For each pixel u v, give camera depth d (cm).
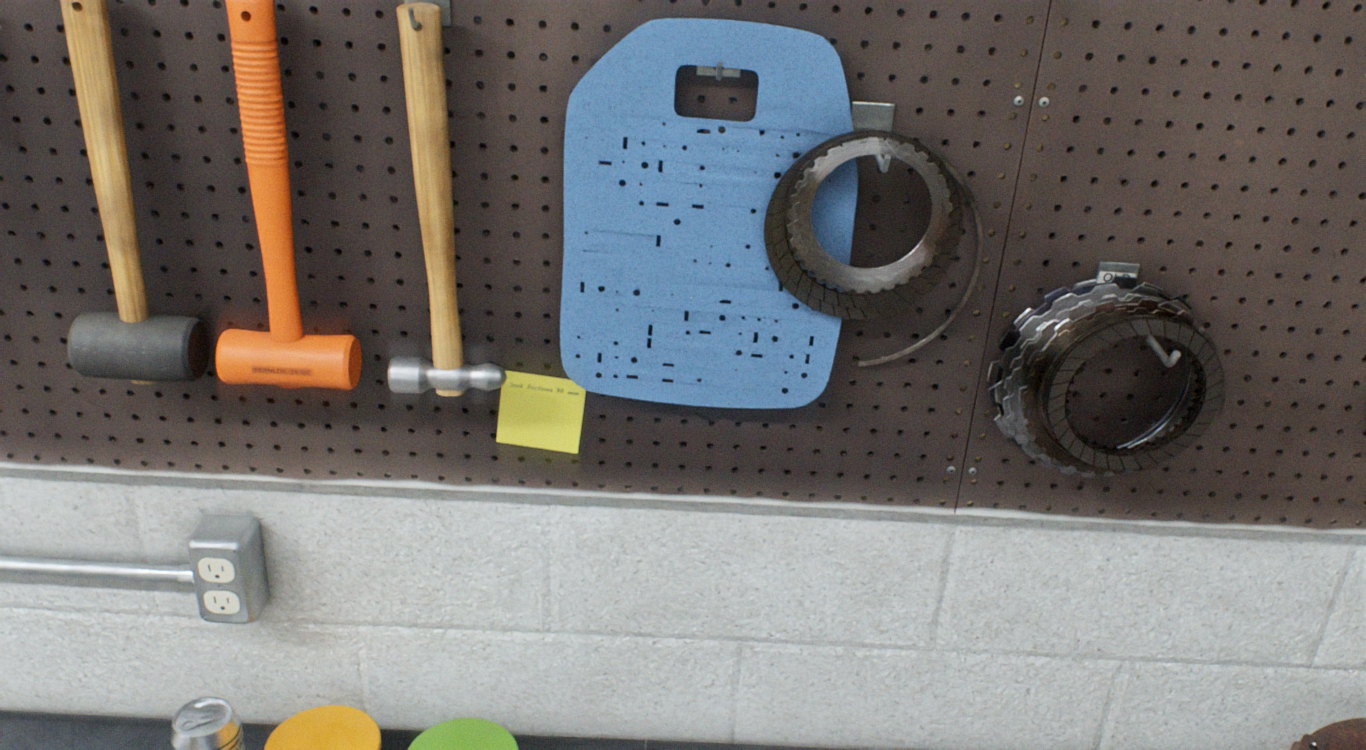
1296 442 115.3
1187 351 99.0
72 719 134.6
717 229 102.9
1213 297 110.3
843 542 123.6
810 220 97.9
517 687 133.1
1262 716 134.8
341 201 104.0
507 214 104.5
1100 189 103.3
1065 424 102.3
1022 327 106.0
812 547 123.9
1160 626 128.7
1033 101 99.7
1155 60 98.3
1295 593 126.5
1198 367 101.3
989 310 108.8
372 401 113.5
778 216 100.6
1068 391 100.8
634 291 108.0
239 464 116.9
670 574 125.6
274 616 128.4
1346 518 119.5
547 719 135.3
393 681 132.6
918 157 95.4
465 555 124.5
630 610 127.9
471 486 118.0
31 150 102.0
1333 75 98.6
